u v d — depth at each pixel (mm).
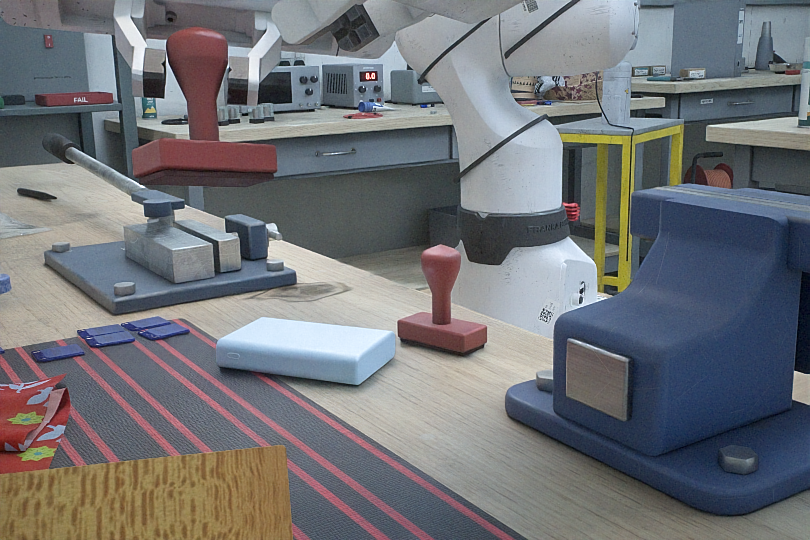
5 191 1483
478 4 459
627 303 526
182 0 464
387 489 473
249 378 633
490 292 1019
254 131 2838
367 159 3132
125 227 935
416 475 488
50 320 783
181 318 775
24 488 302
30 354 693
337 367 614
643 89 3908
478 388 610
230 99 459
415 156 3233
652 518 443
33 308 820
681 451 479
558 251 1024
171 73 3383
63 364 670
